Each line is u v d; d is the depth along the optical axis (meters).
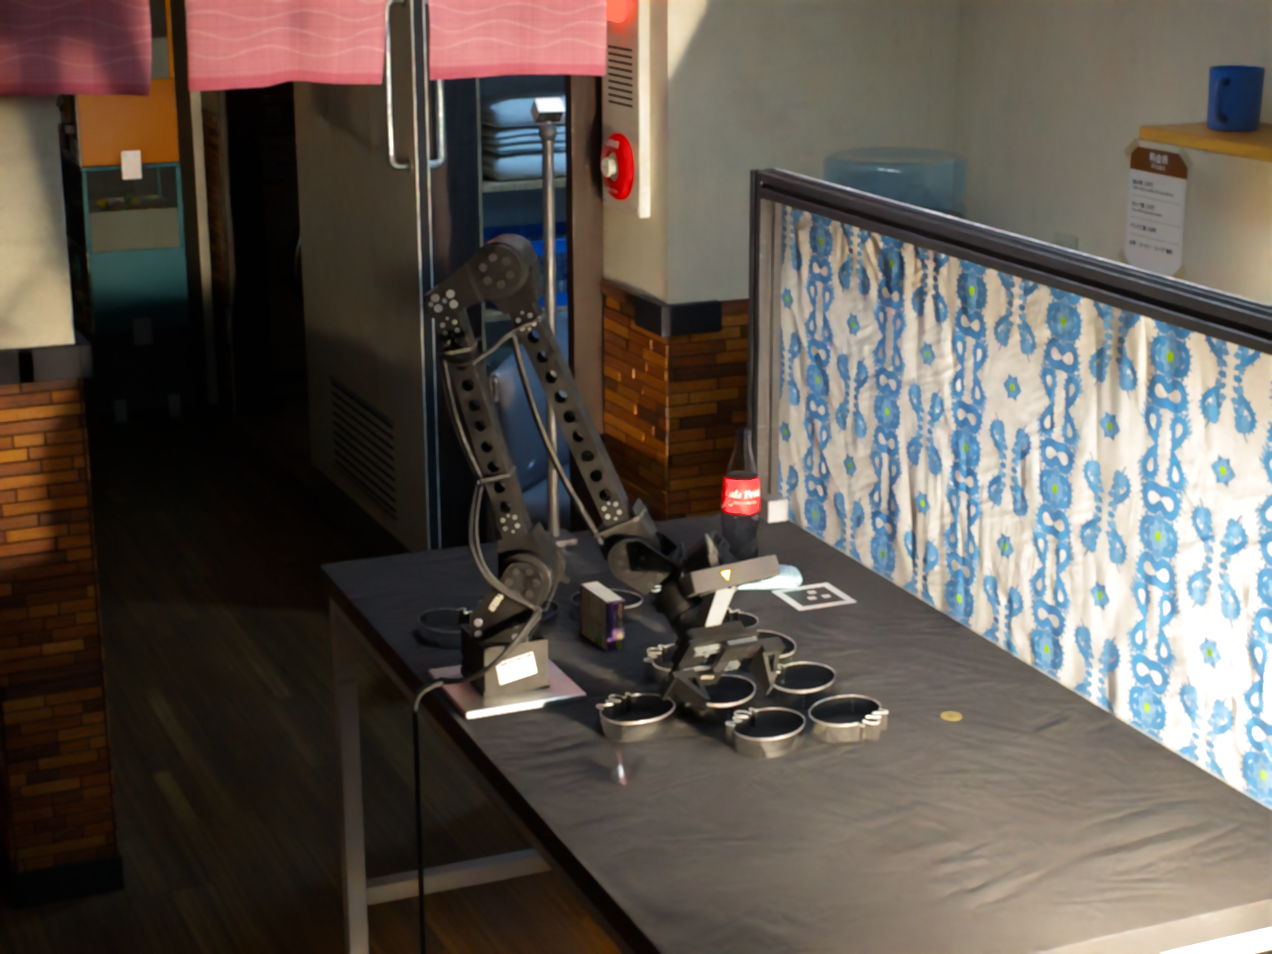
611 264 4.077
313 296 5.857
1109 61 3.565
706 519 3.448
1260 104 3.114
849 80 3.902
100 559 5.649
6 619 3.614
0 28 3.335
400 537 5.362
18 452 3.552
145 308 7.013
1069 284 2.563
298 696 4.707
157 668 4.875
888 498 3.124
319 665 4.890
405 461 5.248
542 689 2.708
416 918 3.708
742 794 2.421
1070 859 2.260
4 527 3.574
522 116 5.160
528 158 5.206
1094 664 2.672
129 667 4.881
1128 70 3.522
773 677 2.616
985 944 2.082
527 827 2.416
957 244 2.809
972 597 2.932
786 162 3.890
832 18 3.856
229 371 7.144
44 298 3.514
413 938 3.638
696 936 2.099
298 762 4.358
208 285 7.146
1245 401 2.342
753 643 2.613
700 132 3.803
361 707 4.644
